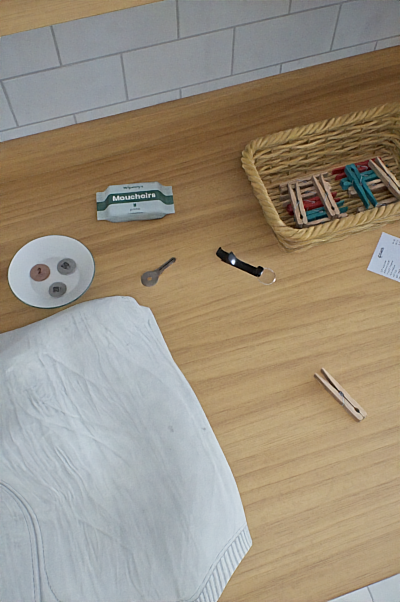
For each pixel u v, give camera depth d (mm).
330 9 754
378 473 620
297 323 704
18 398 596
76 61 701
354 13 772
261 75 814
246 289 728
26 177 815
